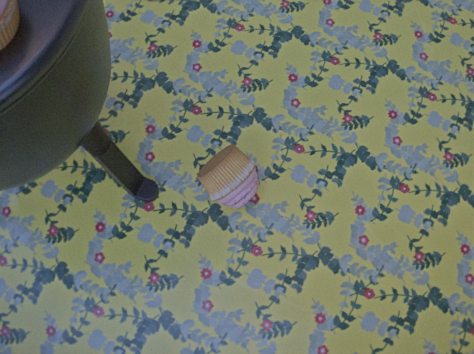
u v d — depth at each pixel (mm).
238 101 716
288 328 604
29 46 365
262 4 780
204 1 779
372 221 658
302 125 706
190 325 601
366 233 652
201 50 745
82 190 660
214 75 730
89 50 427
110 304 606
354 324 608
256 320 607
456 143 703
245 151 689
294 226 653
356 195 671
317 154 690
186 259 632
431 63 751
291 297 619
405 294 623
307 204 664
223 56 743
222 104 714
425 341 601
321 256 639
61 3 380
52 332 589
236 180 614
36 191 657
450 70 748
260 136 697
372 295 622
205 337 597
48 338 585
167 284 619
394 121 713
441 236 653
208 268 629
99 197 657
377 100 724
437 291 625
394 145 699
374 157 691
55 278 615
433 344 600
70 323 594
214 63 738
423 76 742
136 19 763
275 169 681
